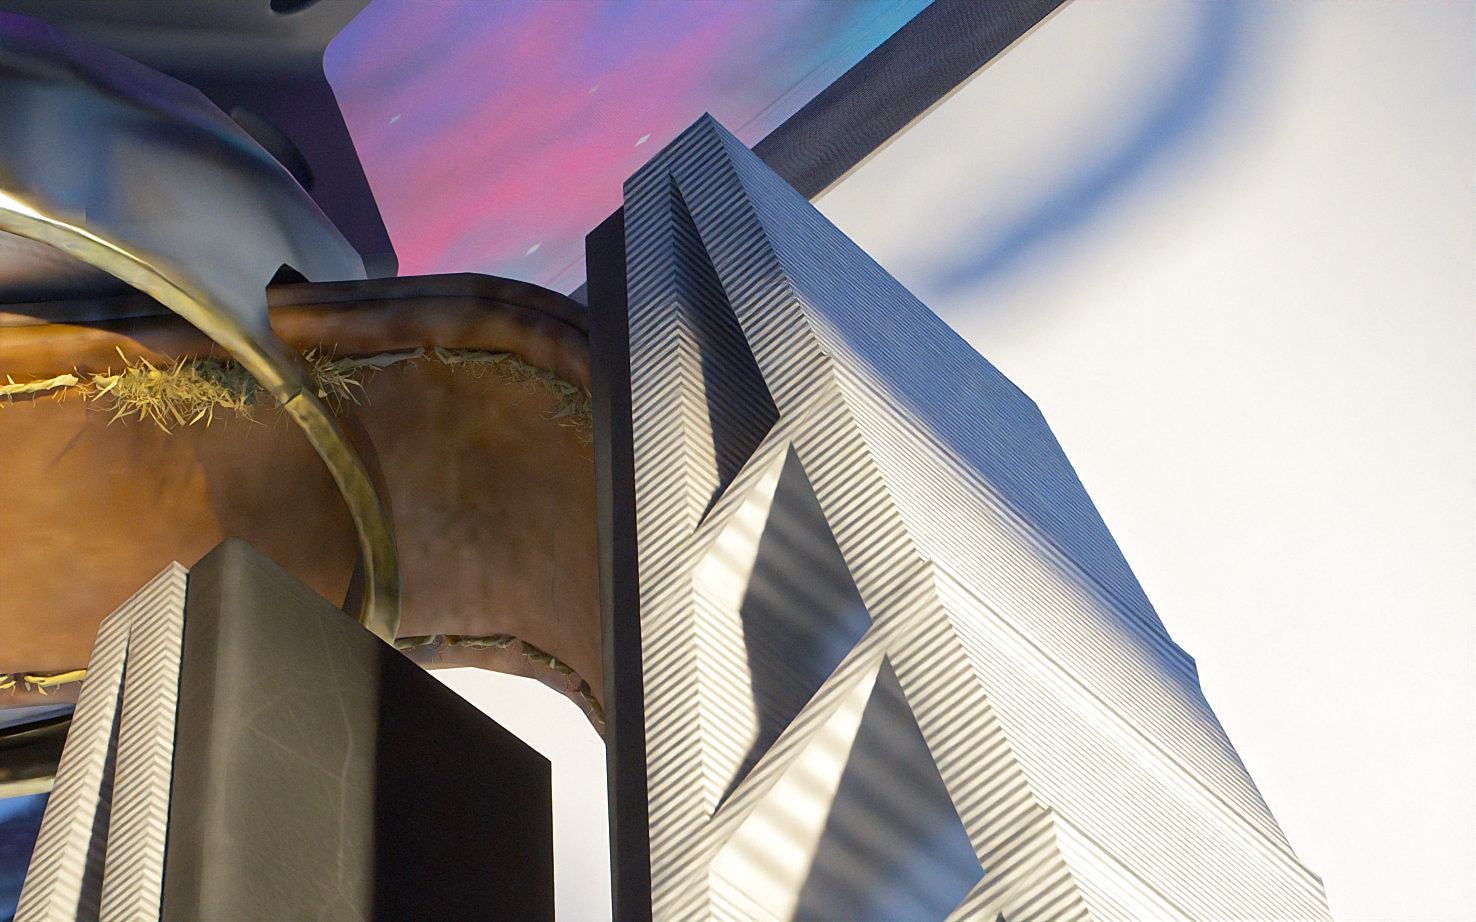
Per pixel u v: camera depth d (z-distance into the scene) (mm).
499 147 402
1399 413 518
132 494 108
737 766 85
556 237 445
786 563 89
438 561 113
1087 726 83
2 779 119
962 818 76
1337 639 518
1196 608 519
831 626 90
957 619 81
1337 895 518
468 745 111
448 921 105
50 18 290
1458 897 517
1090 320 519
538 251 445
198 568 108
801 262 96
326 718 106
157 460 107
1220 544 519
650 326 96
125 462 107
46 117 100
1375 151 518
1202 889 80
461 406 108
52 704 116
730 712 86
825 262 98
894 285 104
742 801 82
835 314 94
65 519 108
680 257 98
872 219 520
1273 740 518
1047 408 519
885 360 95
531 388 107
